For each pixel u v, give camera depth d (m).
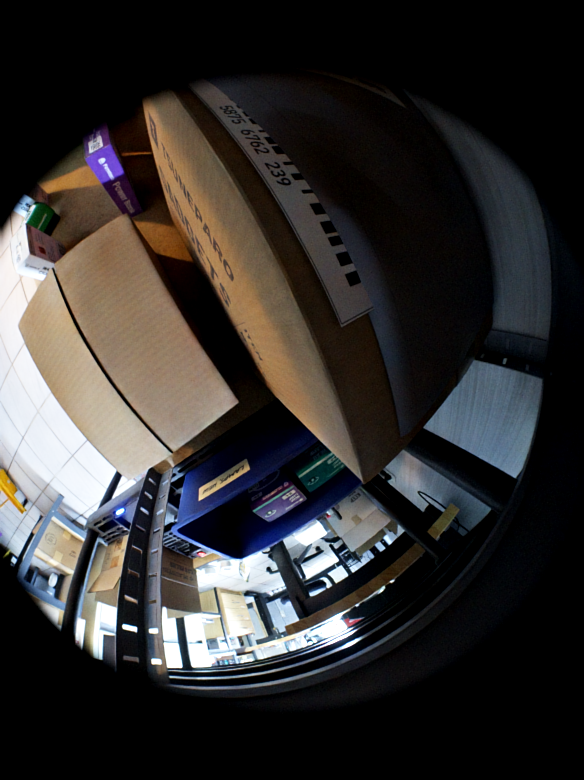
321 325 0.056
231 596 1.298
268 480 0.320
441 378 0.091
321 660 0.073
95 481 0.618
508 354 0.153
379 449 0.088
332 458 0.305
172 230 0.206
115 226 0.093
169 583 0.289
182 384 0.175
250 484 0.243
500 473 0.095
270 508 0.291
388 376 0.073
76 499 0.570
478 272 0.090
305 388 0.097
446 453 0.149
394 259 0.054
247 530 0.361
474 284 0.089
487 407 0.228
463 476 0.124
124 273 0.117
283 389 0.159
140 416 0.173
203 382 0.185
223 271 0.107
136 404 0.153
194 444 0.337
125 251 0.110
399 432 0.092
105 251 0.098
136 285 0.128
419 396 0.084
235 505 0.429
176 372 0.169
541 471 0.053
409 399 0.080
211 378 0.189
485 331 0.128
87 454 0.577
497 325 0.156
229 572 1.254
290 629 0.252
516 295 0.107
